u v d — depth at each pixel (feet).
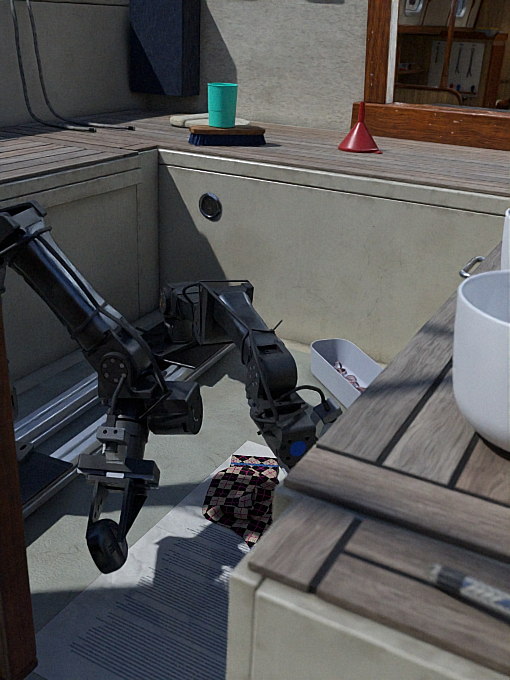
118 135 6.279
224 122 5.914
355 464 1.755
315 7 7.028
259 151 5.821
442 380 2.199
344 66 7.084
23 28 6.581
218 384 5.107
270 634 1.405
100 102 7.587
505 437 1.715
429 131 6.686
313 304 5.672
